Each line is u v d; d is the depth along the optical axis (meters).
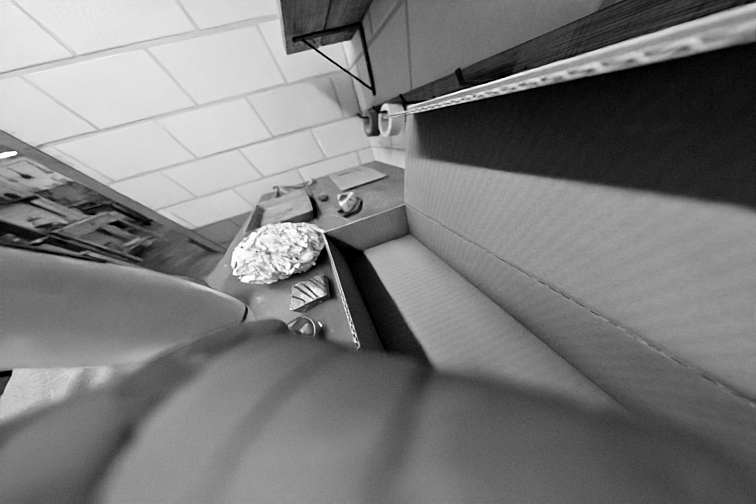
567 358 0.145
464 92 0.119
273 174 0.931
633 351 0.096
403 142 0.654
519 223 0.122
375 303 0.236
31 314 0.059
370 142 0.955
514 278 0.149
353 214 0.490
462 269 0.226
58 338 0.063
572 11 0.193
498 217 0.135
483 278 0.192
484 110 0.112
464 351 0.170
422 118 0.165
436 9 0.312
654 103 0.061
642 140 0.066
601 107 0.071
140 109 0.623
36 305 0.059
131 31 0.510
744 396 0.069
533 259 0.124
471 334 0.180
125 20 0.495
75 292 0.066
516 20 0.234
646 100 0.062
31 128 0.579
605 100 0.069
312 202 0.661
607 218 0.082
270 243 0.287
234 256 0.291
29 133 0.585
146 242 3.056
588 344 0.119
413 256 0.293
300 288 0.265
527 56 0.229
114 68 0.546
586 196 0.086
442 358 0.169
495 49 0.269
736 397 0.071
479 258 0.178
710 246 0.062
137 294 0.080
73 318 0.065
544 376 0.143
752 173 0.052
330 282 0.292
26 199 2.085
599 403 0.126
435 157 0.171
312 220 0.522
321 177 0.989
